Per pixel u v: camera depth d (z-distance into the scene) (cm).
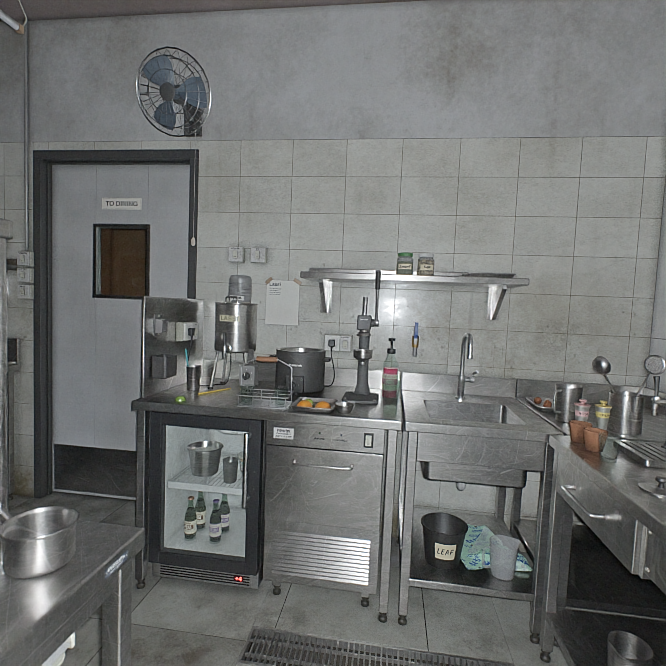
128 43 248.7
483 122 225.3
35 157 260.0
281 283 244.8
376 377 238.0
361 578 182.1
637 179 217.1
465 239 230.0
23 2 240.4
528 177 223.9
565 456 145.7
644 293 219.8
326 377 241.8
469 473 175.1
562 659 163.1
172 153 248.3
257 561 187.8
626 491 110.4
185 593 190.9
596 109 217.7
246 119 242.1
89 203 266.5
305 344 245.3
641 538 106.1
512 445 167.2
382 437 175.4
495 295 222.1
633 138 216.2
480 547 196.3
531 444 166.2
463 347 217.9
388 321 238.2
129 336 268.3
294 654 170.6
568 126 219.9
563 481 150.2
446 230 231.1
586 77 217.4
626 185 217.9
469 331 232.6
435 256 232.7
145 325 190.3
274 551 186.6
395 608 187.1
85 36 251.9
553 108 220.3
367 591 182.3
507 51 221.6
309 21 234.2
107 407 273.3
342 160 236.3
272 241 244.3
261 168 242.6
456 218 230.0
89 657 154.9
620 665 124.6
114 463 274.8
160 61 217.9
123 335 268.8
